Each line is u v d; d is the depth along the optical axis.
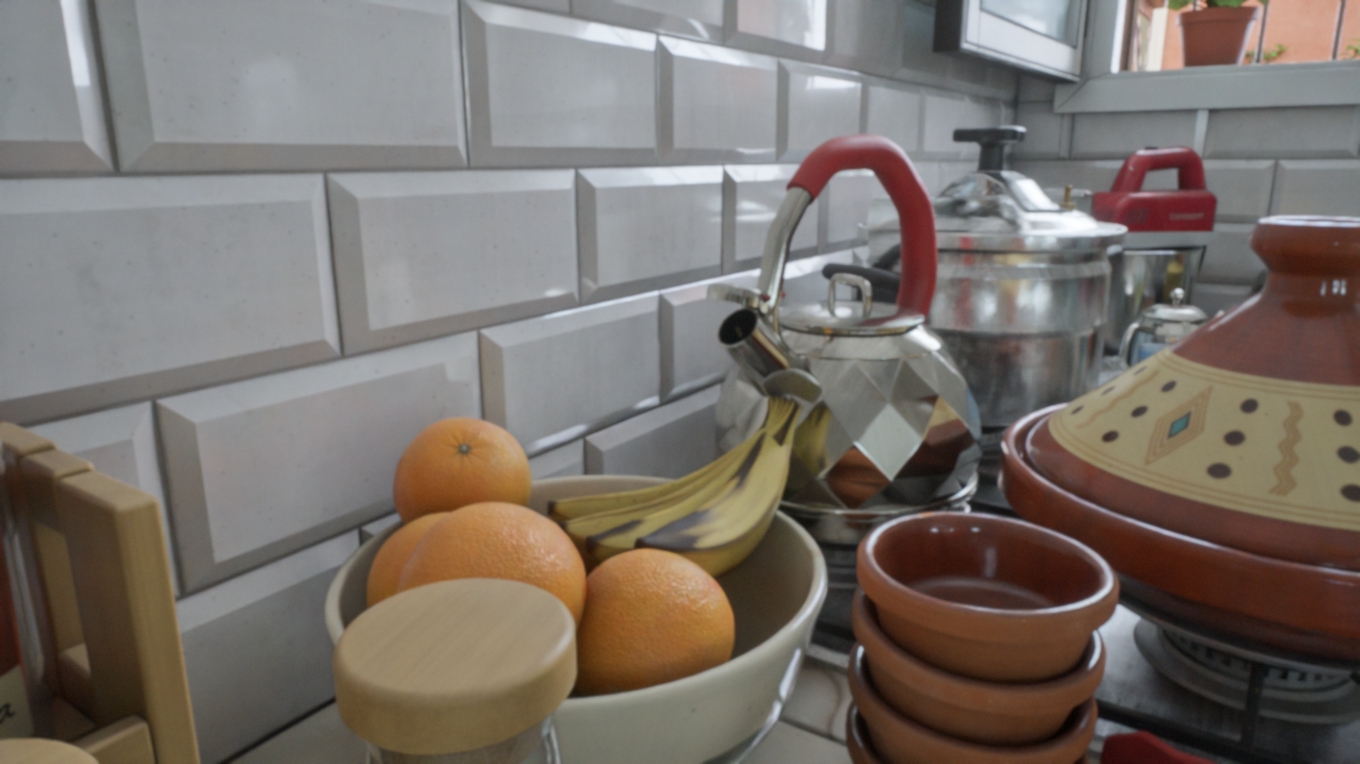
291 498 0.461
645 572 0.368
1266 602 0.381
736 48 0.779
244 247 0.422
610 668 0.353
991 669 0.350
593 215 0.636
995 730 0.356
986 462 0.863
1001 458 0.534
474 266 0.546
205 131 0.400
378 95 0.473
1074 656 0.357
